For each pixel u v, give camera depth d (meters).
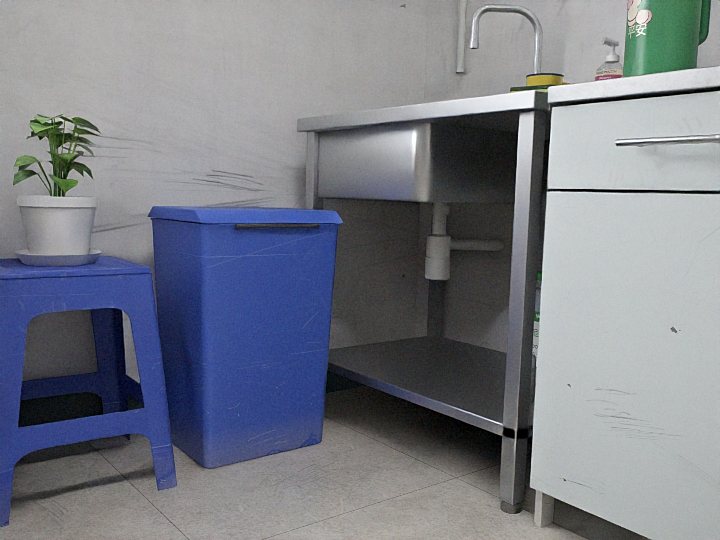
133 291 1.406
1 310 1.267
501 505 1.402
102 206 1.706
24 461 1.579
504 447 1.390
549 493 1.283
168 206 1.653
